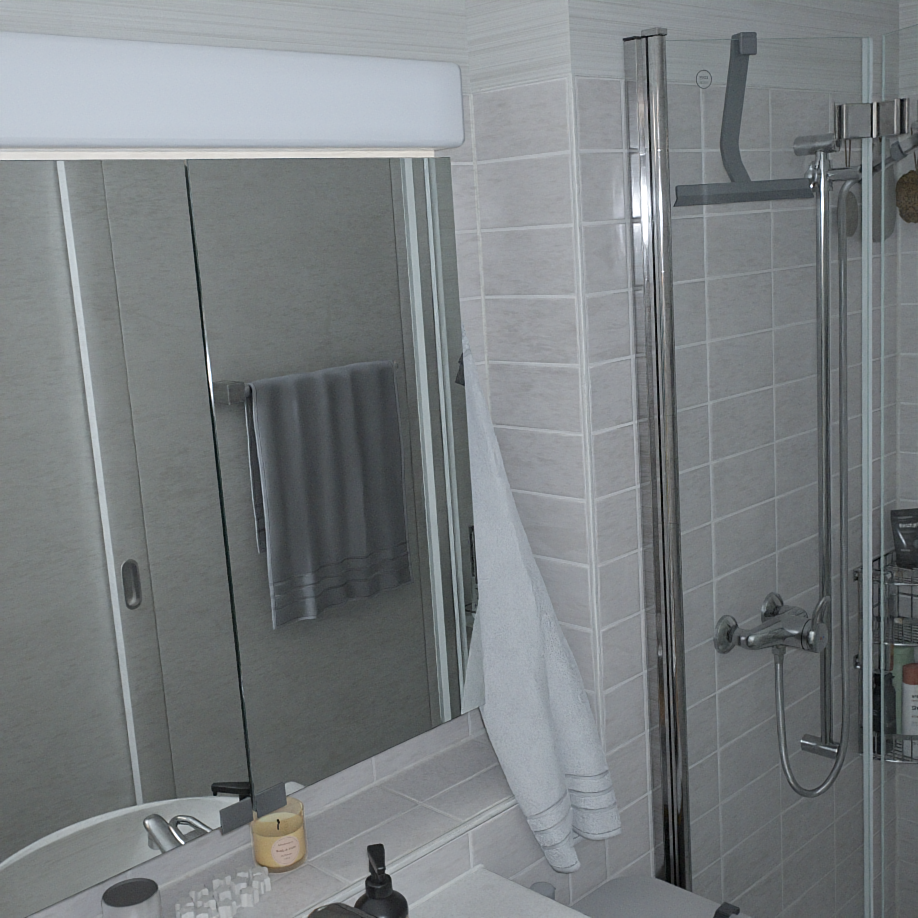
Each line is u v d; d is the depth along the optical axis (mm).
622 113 1729
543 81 1680
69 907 1432
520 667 1660
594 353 1731
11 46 1126
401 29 1677
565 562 1814
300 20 1556
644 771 1913
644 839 1929
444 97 1519
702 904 1752
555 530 1816
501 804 1679
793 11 2028
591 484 1752
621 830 1729
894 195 2287
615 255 1745
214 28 1468
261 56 1321
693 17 1831
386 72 1449
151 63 1229
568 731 1701
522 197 1744
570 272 1706
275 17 1529
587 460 1745
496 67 1738
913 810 2568
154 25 1411
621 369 1779
